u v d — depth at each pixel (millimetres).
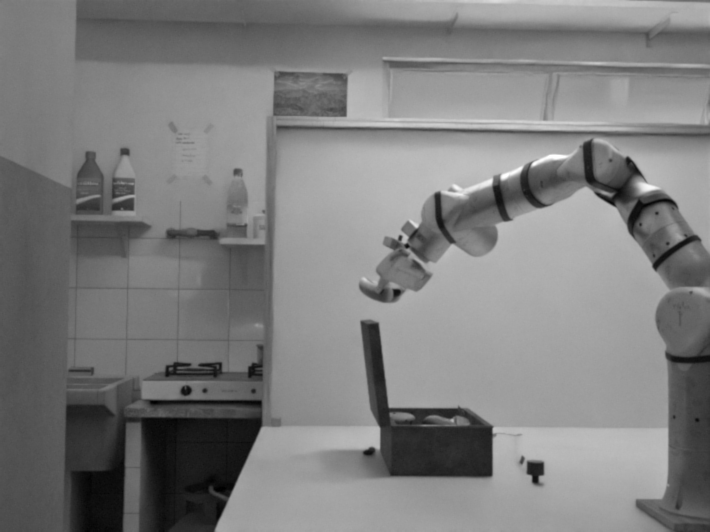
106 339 3386
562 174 1857
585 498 1800
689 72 3597
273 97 3461
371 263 2833
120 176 3278
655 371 2852
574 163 1836
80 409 2881
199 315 3405
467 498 1788
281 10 3316
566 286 2853
